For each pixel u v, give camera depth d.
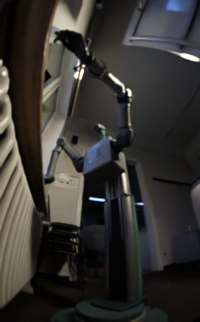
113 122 3.564
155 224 2.073
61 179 2.247
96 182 0.880
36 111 0.389
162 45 0.456
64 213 1.848
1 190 0.218
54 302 0.456
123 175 0.843
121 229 0.604
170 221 2.202
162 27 0.419
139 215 8.054
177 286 0.545
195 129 3.502
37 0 0.140
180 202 2.640
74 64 1.822
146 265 1.906
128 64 2.387
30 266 0.515
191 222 2.279
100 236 1.447
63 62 1.714
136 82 2.684
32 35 0.217
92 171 0.788
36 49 0.247
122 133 0.769
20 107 0.375
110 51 2.203
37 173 0.658
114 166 0.742
